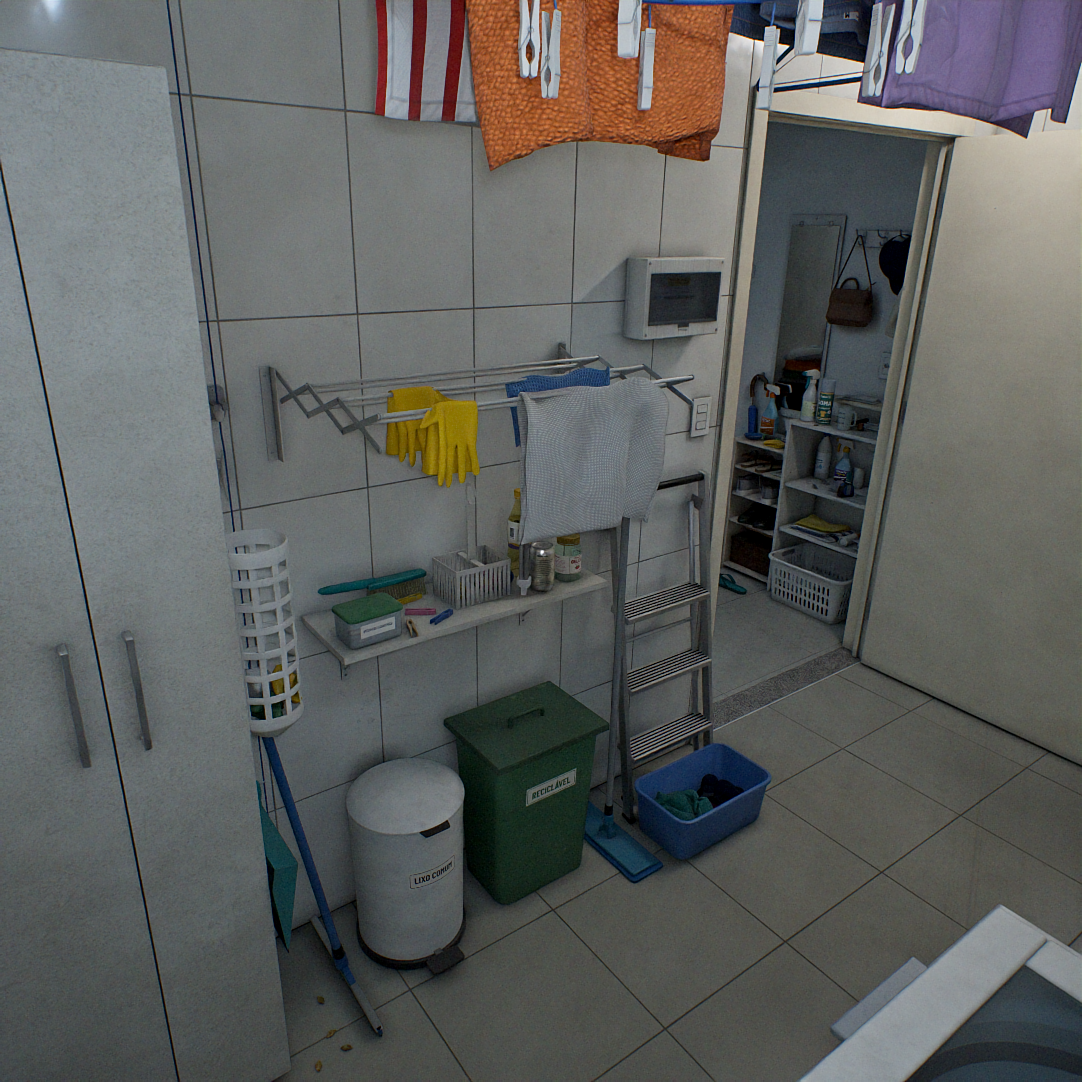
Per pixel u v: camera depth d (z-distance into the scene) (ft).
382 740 7.384
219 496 4.397
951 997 3.428
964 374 10.080
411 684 7.379
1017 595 10.092
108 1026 4.965
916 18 2.125
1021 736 10.400
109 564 4.175
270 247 5.562
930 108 3.793
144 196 3.785
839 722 10.686
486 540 7.389
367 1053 6.349
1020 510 9.865
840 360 13.546
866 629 12.085
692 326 7.719
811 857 8.394
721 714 10.802
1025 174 9.125
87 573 4.126
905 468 10.940
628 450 5.804
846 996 6.896
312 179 5.592
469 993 6.850
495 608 6.713
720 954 7.262
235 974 5.400
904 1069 3.133
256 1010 5.593
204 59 5.017
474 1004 6.756
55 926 4.582
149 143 3.735
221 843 5.043
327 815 7.267
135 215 3.787
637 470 5.840
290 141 5.440
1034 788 9.508
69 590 4.101
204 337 5.487
